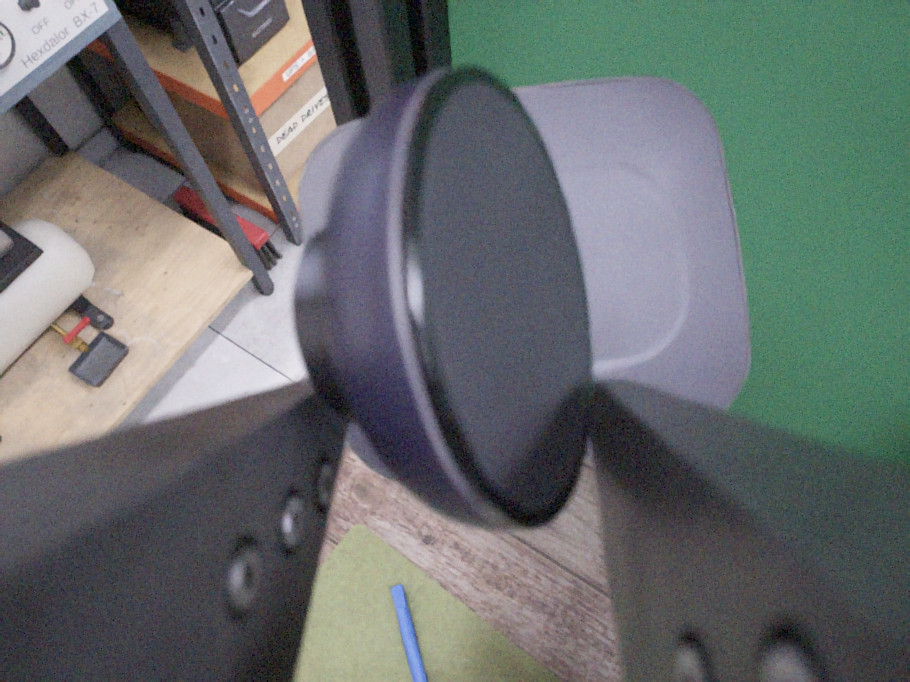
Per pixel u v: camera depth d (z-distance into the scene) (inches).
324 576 18.25
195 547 1.99
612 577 3.23
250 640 2.45
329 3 9.22
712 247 7.00
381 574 18.19
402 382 2.38
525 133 3.61
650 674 2.46
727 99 8.64
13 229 46.05
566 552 18.31
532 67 10.13
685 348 7.03
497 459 2.73
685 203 6.94
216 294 52.88
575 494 19.02
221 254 54.66
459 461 2.47
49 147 60.45
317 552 3.41
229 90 43.71
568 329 3.86
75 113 61.70
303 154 58.57
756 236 10.29
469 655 17.14
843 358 11.40
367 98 11.09
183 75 47.31
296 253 59.69
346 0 9.43
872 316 10.24
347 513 19.14
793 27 7.41
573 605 17.67
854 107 7.75
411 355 2.35
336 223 2.54
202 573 2.04
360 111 11.15
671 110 6.86
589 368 4.16
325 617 17.76
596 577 17.96
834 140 8.24
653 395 3.22
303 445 3.15
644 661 2.55
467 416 2.54
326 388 3.32
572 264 4.11
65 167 60.17
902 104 7.40
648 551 2.50
